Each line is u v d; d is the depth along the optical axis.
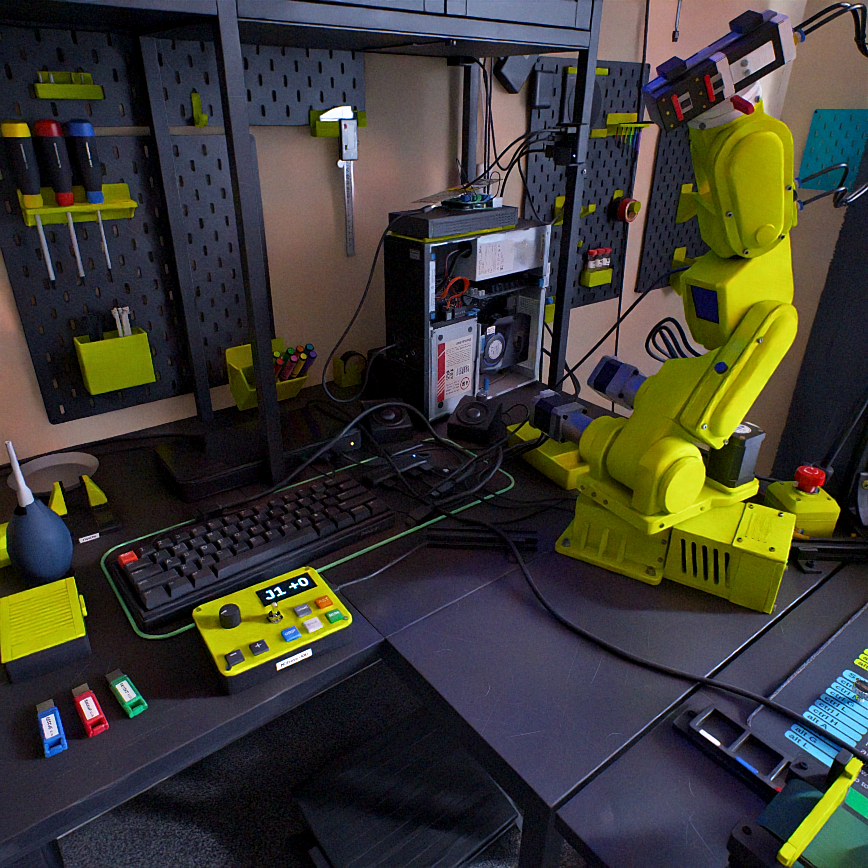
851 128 1.732
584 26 0.936
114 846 1.206
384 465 0.915
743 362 0.654
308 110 1.024
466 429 1.009
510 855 1.196
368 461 0.952
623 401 0.759
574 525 0.769
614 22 1.363
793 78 1.819
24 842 0.476
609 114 1.426
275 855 1.193
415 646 0.633
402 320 1.015
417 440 1.002
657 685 0.594
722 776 0.514
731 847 0.404
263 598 0.646
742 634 0.652
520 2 0.857
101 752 0.528
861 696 0.566
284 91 0.992
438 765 1.258
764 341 0.652
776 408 2.103
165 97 0.910
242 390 1.057
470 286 1.132
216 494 0.870
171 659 0.616
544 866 0.534
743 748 0.530
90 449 0.986
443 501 0.827
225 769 1.345
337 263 1.165
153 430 1.045
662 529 0.688
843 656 0.622
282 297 1.123
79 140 0.827
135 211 0.925
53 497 0.785
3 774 0.511
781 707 0.562
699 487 0.687
